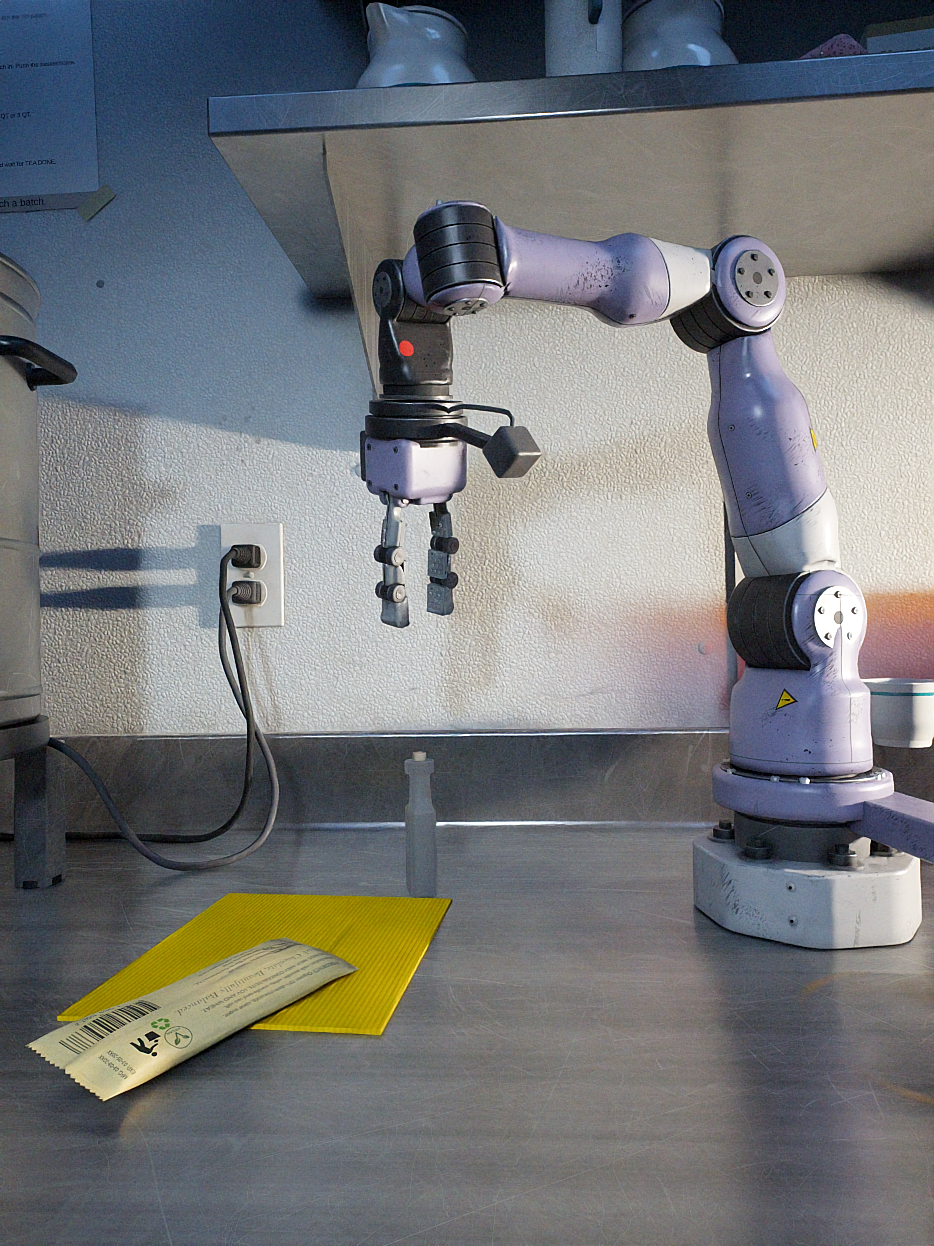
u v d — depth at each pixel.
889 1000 0.453
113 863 0.754
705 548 0.880
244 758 0.874
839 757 0.549
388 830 0.855
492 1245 0.278
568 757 0.852
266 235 0.915
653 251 0.522
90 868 0.740
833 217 0.751
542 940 0.545
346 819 0.866
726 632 0.877
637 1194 0.302
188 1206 0.301
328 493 0.907
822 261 0.840
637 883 0.663
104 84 0.929
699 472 0.881
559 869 0.705
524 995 0.464
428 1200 0.300
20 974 0.510
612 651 0.885
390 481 0.548
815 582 0.559
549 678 0.889
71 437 0.926
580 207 0.722
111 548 0.921
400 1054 0.403
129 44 0.928
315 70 0.914
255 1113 0.357
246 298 0.915
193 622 0.914
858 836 0.556
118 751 0.883
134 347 0.923
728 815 0.841
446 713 0.895
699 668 0.879
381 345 0.538
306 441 0.909
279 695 0.907
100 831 0.877
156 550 0.918
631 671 0.883
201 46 0.922
